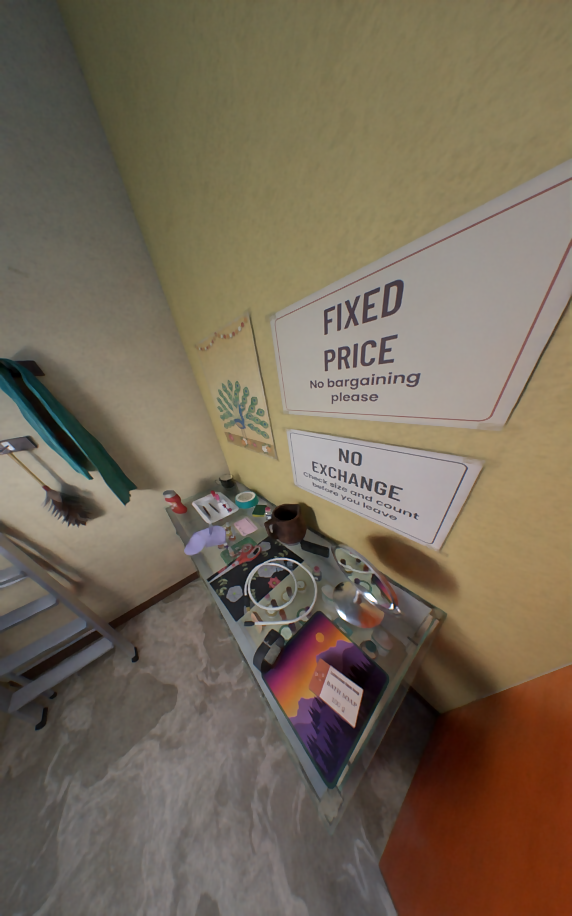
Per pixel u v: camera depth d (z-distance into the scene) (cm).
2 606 87.8
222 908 54.9
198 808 68.4
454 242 22.2
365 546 61.5
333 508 64.6
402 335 29.6
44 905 57.7
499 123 17.7
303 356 44.6
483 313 23.0
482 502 32.6
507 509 30.5
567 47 14.7
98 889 58.8
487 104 17.7
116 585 115.4
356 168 25.5
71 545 94.9
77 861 62.7
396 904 39.9
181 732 84.0
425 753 68.1
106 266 70.4
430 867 37.2
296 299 40.0
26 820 69.9
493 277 21.4
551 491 26.1
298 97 26.3
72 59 53.9
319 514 72.9
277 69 26.6
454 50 17.7
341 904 53.8
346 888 55.4
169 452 106.0
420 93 19.8
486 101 17.7
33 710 89.4
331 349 38.9
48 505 79.3
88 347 74.9
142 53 39.6
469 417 28.3
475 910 26.0
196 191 45.7
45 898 58.5
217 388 85.5
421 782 59.1
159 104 42.2
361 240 28.4
